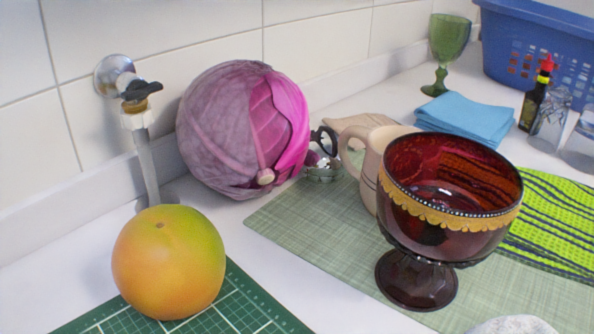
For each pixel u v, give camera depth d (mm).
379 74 821
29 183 376
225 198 485
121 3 377
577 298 344
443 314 340
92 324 316
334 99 729
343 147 466
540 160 583
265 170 408
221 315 337
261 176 406
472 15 1191
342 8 666
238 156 388
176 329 321
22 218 364
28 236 376
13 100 330
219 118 383
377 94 779
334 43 691
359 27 729
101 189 433
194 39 470
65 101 375
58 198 391
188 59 477
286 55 611
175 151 498
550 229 431
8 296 331
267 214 459
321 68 693
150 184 449
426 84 843
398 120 682
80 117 397
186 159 425
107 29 378
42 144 372
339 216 459
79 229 424
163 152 484
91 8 354
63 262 379
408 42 909
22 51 317
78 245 402
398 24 838
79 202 415
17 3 293
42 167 382
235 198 460
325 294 364
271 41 573
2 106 323
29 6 304
